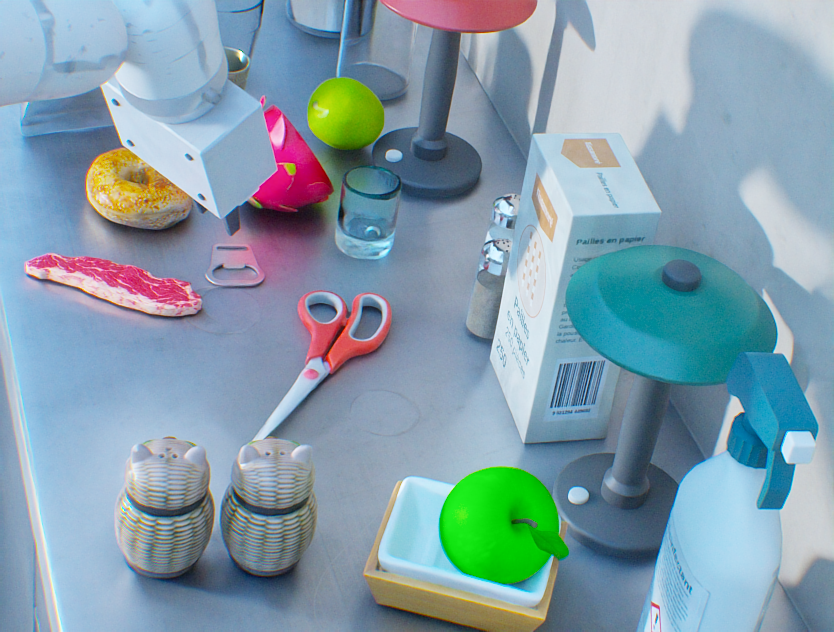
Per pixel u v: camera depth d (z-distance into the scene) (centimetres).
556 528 118.7
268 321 143.7
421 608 120.0
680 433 140.7
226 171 129.3
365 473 131.2
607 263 122.0
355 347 141.2
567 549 117.7
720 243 134.1
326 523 126.4
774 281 126.8
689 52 136.6
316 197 154.3
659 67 141.7
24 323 138.6
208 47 122.3
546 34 163.0
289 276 148.9
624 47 147.5
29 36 107.4
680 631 112.1
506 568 116.4
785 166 124.2
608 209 125.4
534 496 118.0
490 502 116.3
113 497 125.1
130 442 129.8
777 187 125.5
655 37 141.9
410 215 159.0
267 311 144.7
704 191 135.9
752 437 106.0
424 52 183.0
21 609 166.3
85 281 142.3
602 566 127.4
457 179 162.5
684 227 139.6
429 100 160.2
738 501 107.4
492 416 138.7
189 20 119.2
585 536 128.1
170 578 119.9
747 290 122.1
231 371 138.0
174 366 137.4
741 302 120.4
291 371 139.1
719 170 133.4
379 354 142.6
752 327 119.1
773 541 108.1
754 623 110.5
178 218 151.4
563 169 128.7
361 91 162.4
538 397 134.0
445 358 143.5
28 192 152.5
